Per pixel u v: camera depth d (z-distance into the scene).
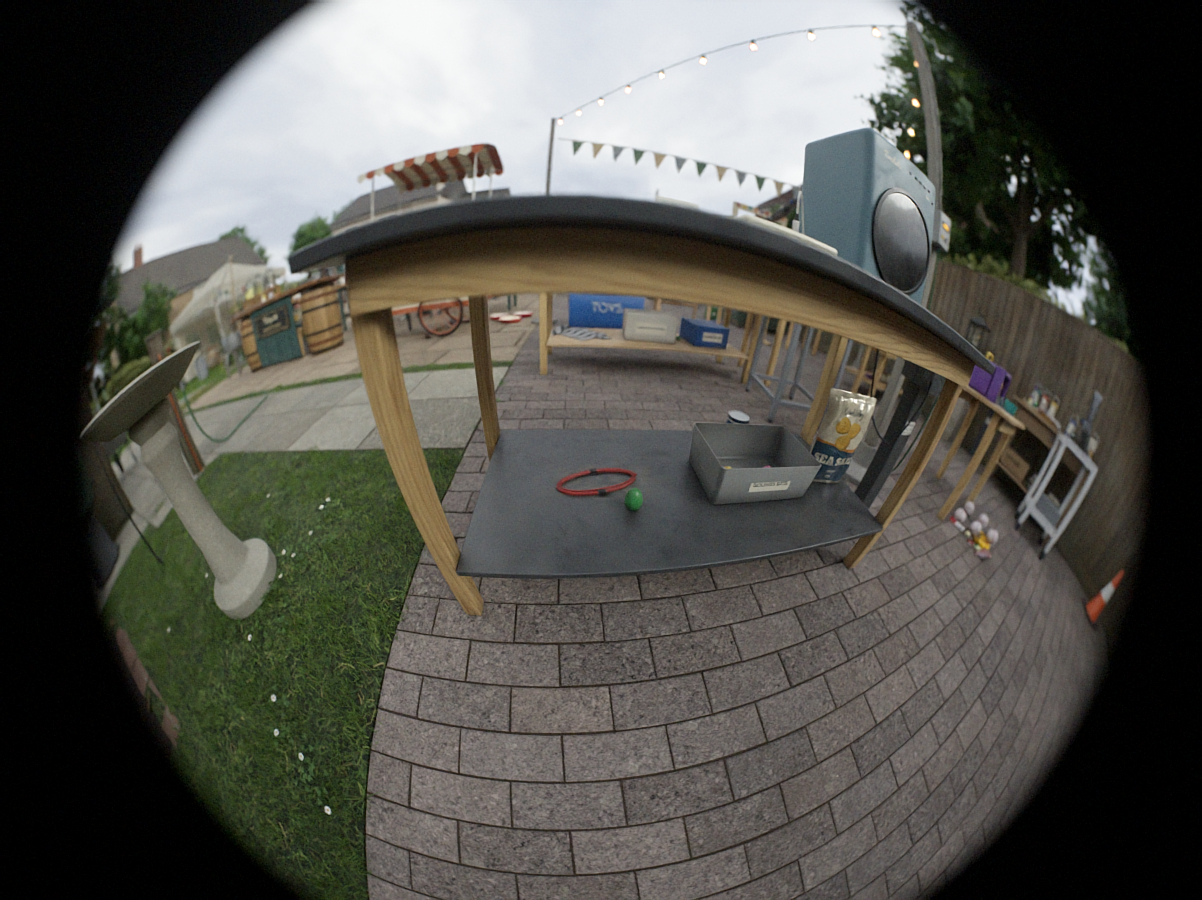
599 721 0.438
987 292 1.105
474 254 0.218
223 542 0.340
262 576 0.437
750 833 0.220
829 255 0.204
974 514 0.924
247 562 0.414
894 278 0.405
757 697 0.468
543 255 0.229
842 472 0.752
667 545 0.573
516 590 0.669
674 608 0.662
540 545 0.551
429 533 0.430
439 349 2.349
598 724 0.432
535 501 0.648
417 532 0.765
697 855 0.198
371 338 0.255
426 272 0.217
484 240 0.212
